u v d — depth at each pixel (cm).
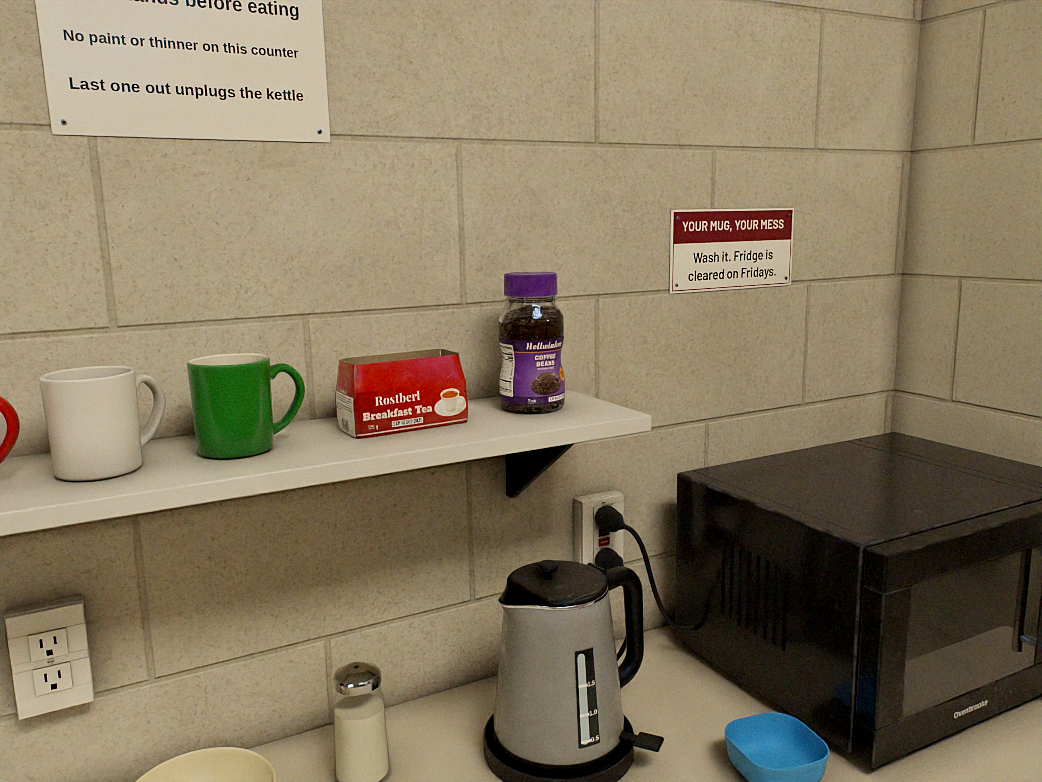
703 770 98.6
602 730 96.0
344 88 97.3
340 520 105.6
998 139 129.5
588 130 113.2
